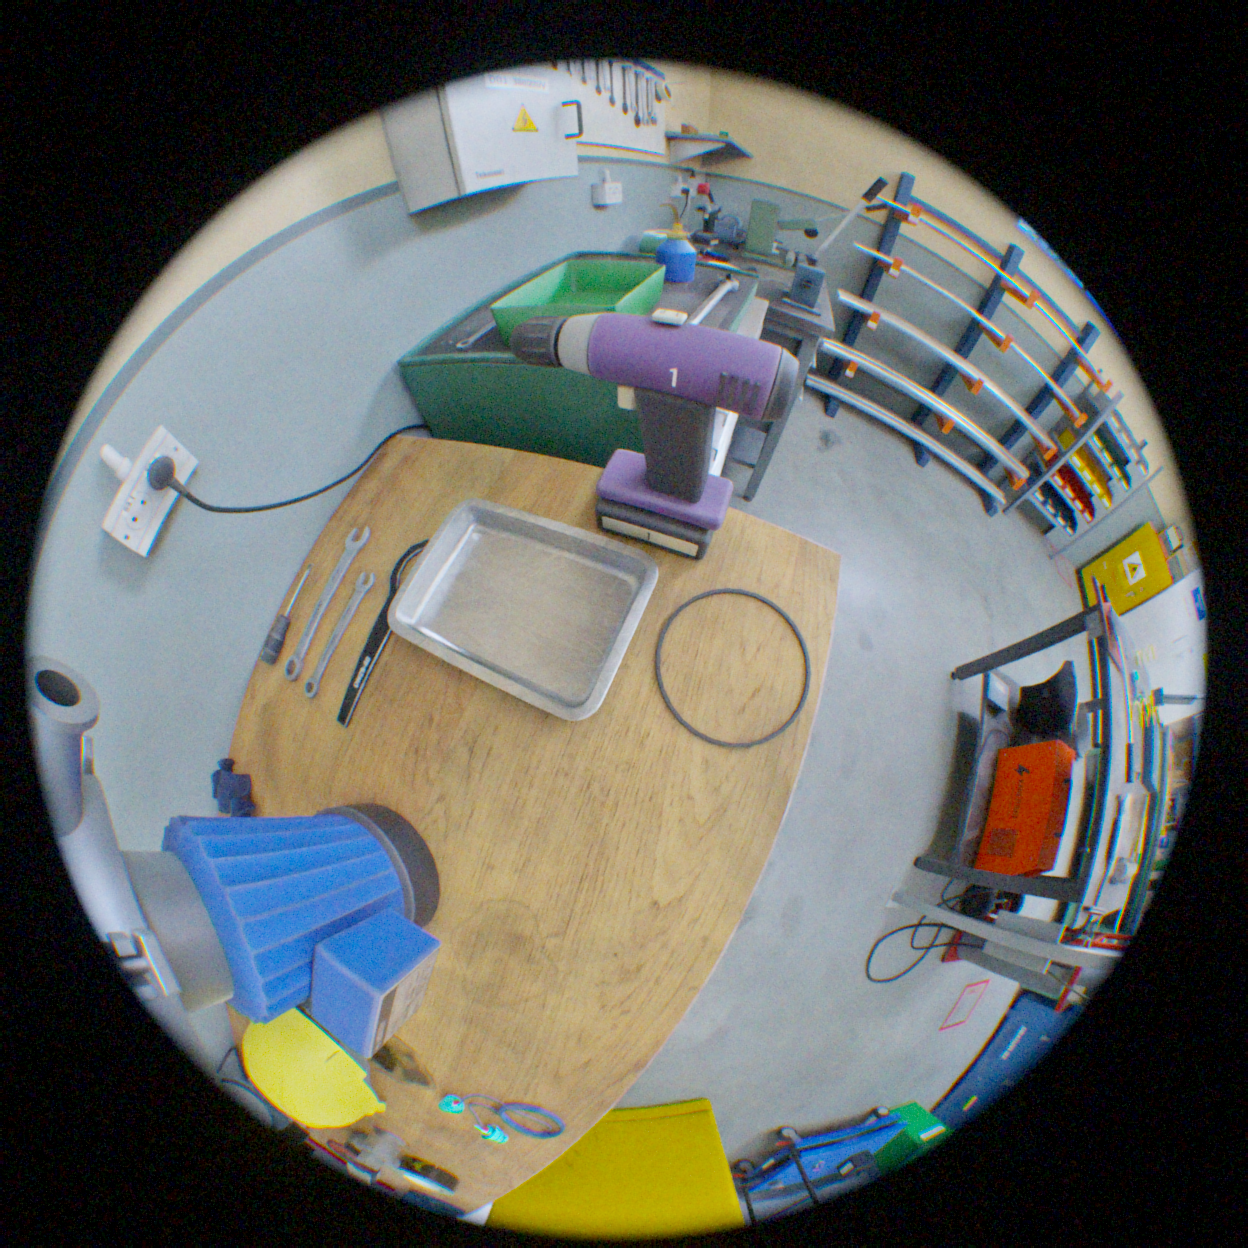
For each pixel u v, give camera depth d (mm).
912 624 1240
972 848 772
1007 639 1202
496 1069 203
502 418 456
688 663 338
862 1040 681
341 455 390
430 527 394
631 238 687
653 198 592
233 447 214
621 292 411
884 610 1261
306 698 335
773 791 301
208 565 242
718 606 354
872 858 984
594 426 425
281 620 344
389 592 363
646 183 500
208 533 228
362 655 343
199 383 121
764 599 351
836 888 964
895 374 1243
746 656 338
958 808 997
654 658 340
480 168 141
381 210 149
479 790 308
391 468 433
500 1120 163
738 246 884
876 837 1007
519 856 290
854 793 1064
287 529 353
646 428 246
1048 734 709
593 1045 222
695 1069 736
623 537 379
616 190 419
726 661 338
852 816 1040
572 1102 186
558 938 265
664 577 364
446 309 397
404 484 420
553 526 345
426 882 255
